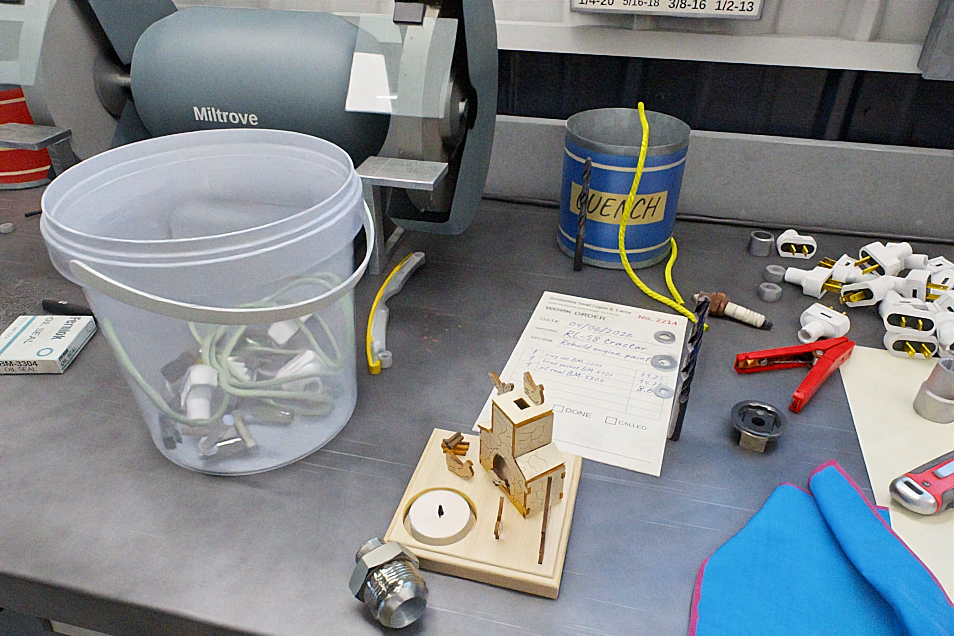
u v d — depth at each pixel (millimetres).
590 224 711
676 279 712
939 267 697
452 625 386
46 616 432
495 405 421
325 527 443
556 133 828
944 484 449
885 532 428
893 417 533
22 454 497
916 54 712
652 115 748
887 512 446
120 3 691
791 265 738
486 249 766
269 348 548
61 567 417
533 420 412
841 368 585
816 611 393
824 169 777
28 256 747
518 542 416
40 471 483
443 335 625
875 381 571
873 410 540
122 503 459
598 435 514
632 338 620
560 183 861
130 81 714
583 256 735
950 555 426
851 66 732
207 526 443
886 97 758
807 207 805
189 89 627
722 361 594
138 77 647
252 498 463
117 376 573
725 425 526
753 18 711
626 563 421
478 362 591
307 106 612
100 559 422
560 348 607
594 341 616
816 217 809
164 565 418
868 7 701
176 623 396
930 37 691
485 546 413
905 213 783
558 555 411
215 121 636
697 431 520
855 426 525
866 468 489
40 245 769
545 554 409
